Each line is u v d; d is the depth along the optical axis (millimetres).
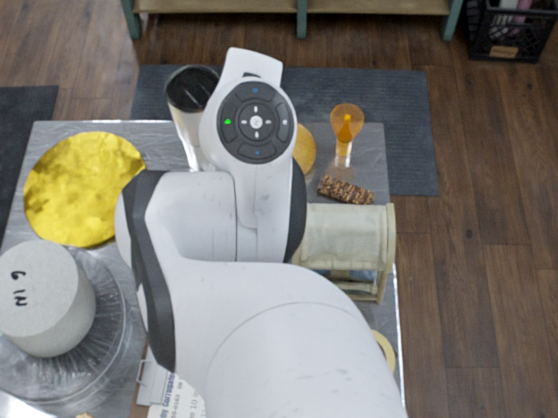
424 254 2089
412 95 2422
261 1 2478
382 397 282
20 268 908
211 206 543
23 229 1142
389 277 1080
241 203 538
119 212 548
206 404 327
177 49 2574
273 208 542
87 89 2479
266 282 362
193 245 541
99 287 999
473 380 1875
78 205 1150
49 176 1184
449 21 2472
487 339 1938
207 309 367
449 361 1907
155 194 539
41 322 866
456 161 2271
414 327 1964
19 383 923
